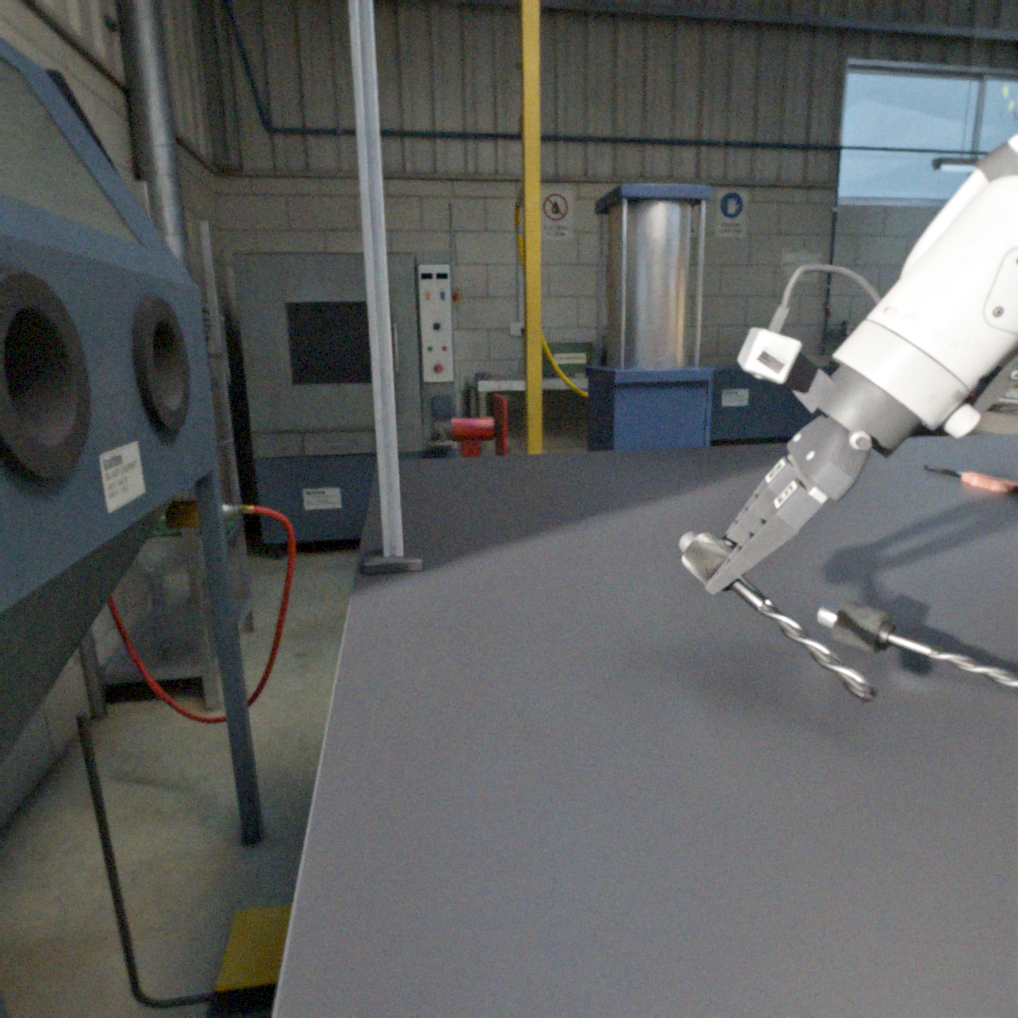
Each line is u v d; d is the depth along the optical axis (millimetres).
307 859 308
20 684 925
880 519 862
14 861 1510
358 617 582
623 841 316
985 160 440
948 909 274
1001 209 363
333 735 406
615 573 680
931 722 408
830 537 789
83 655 2076
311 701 2183
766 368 399
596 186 4321
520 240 2023
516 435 4614
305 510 3573
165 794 1735
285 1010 237
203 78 3754
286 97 3929
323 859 308
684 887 288
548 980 247
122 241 1022
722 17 4109
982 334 373
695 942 262
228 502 3864
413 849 313
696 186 1494
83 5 2307
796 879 291
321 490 3562
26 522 678
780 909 276
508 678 472
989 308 368
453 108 4086
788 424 4277
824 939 261
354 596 630
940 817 327
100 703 2083
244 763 1510
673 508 937
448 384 3542
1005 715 413
